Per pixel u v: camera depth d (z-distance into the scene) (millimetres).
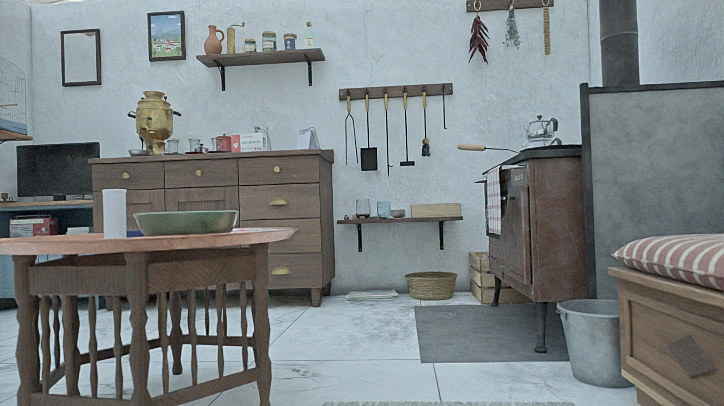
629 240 1476
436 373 1397
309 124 2927
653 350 1008
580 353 1274
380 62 2897
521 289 1735
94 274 947
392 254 2878
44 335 981
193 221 953
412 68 2882
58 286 969
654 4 2081
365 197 2895
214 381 1032
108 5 3037
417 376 1377
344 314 2285
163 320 958
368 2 2907
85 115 3038
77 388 1269
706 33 1741
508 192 1692
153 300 2887
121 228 1140
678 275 889
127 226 2523
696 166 1463
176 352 1460
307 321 2158
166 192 2506
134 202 2519
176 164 2504
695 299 817
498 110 2841
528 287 1635
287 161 2459
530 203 1577
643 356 1051
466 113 2855
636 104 1479
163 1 3009
